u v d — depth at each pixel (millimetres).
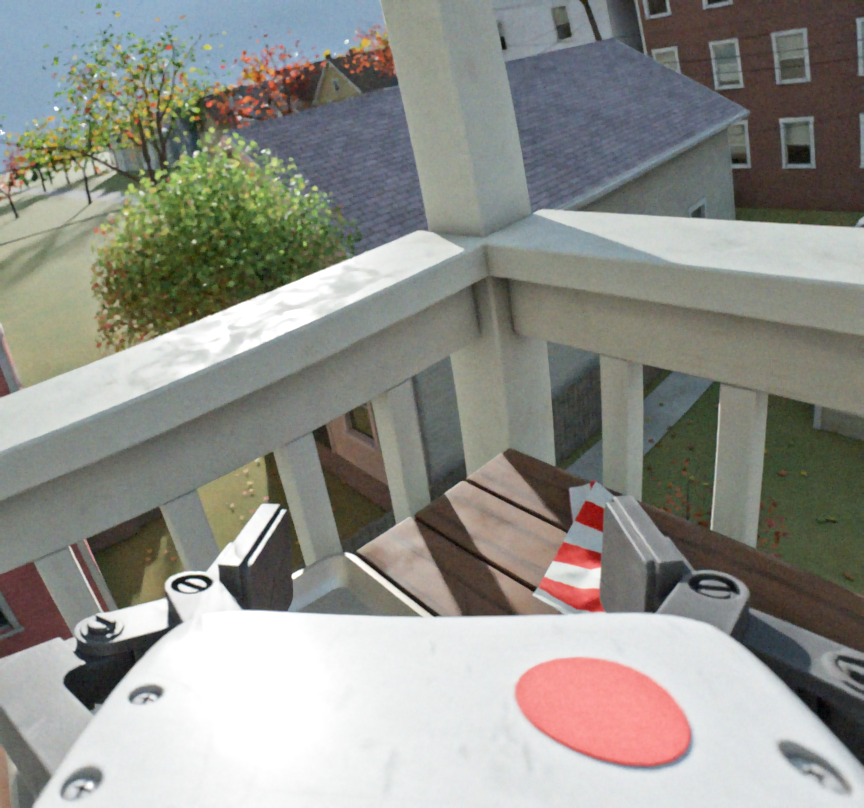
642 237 504
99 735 67
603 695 63
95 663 105
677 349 486
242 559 130
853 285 314
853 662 77
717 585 95
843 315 322
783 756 55
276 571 148
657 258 451
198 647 88
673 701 60
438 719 63
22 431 445
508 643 79
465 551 505
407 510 664
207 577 128
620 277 481
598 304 556
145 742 64
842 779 52
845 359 356
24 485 425
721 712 59
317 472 597
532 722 60
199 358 511
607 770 52
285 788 54
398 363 631
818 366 374
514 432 695
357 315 550
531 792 50
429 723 62
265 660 82
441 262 595
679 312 476
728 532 472
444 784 52
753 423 433
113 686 107
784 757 55
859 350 347
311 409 585
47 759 77
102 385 502
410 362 638
